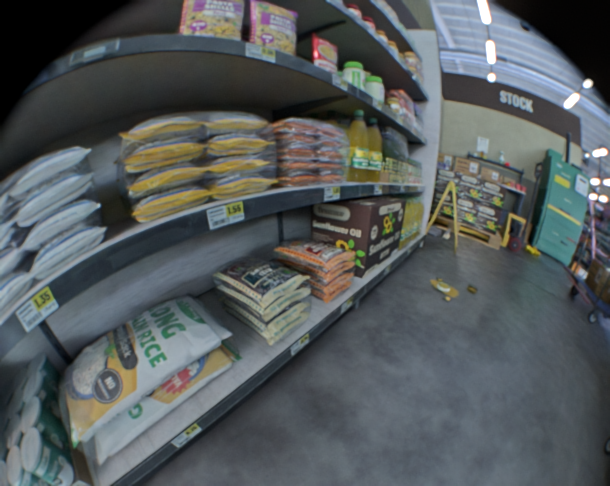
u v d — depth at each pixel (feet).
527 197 7.457
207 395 1.406
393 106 2.055
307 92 1.382
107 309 1.567
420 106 2.849
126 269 1.615
